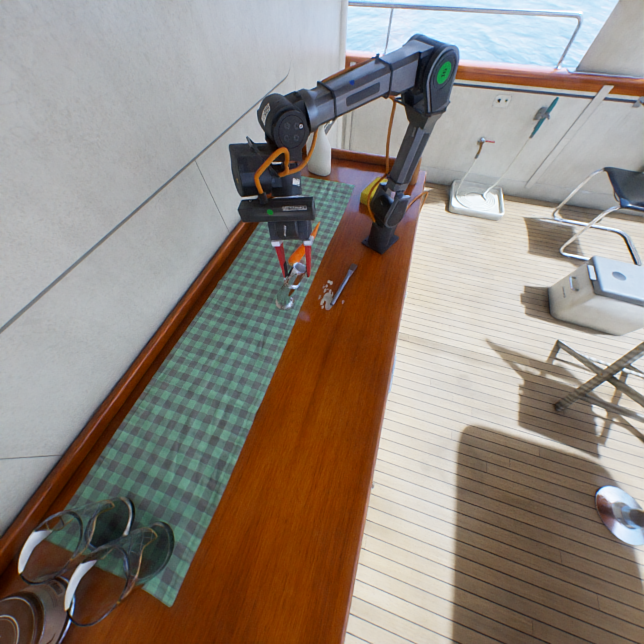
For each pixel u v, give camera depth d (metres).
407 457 1.209
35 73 0.282
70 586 0.296
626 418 1.297
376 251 0.728
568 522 1.077
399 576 0.992
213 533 0.399
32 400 0.368
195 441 0.468
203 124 0.526
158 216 0.488
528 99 1.745
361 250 0.733
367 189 0.826
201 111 0.513
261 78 0.671
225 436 0.473
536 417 1.302
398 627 0.921
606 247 1.958
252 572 0.375
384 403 0.505
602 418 1.298
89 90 0.331
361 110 2.099
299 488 0.430
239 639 0.341
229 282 0.668
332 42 1.078
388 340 0.578
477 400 1.349
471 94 1.811
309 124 0.361
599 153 1.881
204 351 0.565
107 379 0.476
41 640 0.314
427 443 1.241
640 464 1.189
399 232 0.774
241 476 0.440
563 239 2.008
